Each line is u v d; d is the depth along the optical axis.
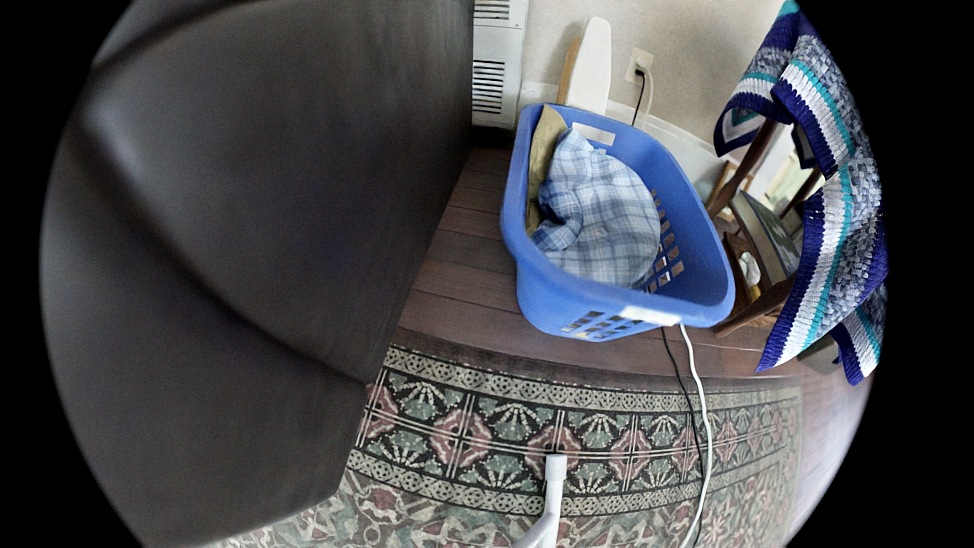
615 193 0.415
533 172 0.489
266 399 0.125
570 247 0.416
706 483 0.210
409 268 0.394
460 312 0.467
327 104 0.136
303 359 0.180
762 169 0.449
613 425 0.333
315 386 0.186
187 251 0.071
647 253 0.346
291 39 0.082
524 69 0.603
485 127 0.816
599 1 0.350
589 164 0.442
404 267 0.370
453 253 0.543
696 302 0.259
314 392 0.183
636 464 0.284
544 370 0.400
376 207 0.247
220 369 0.091
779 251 0.251
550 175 0.448
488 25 0.430
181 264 0.071
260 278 0.121
